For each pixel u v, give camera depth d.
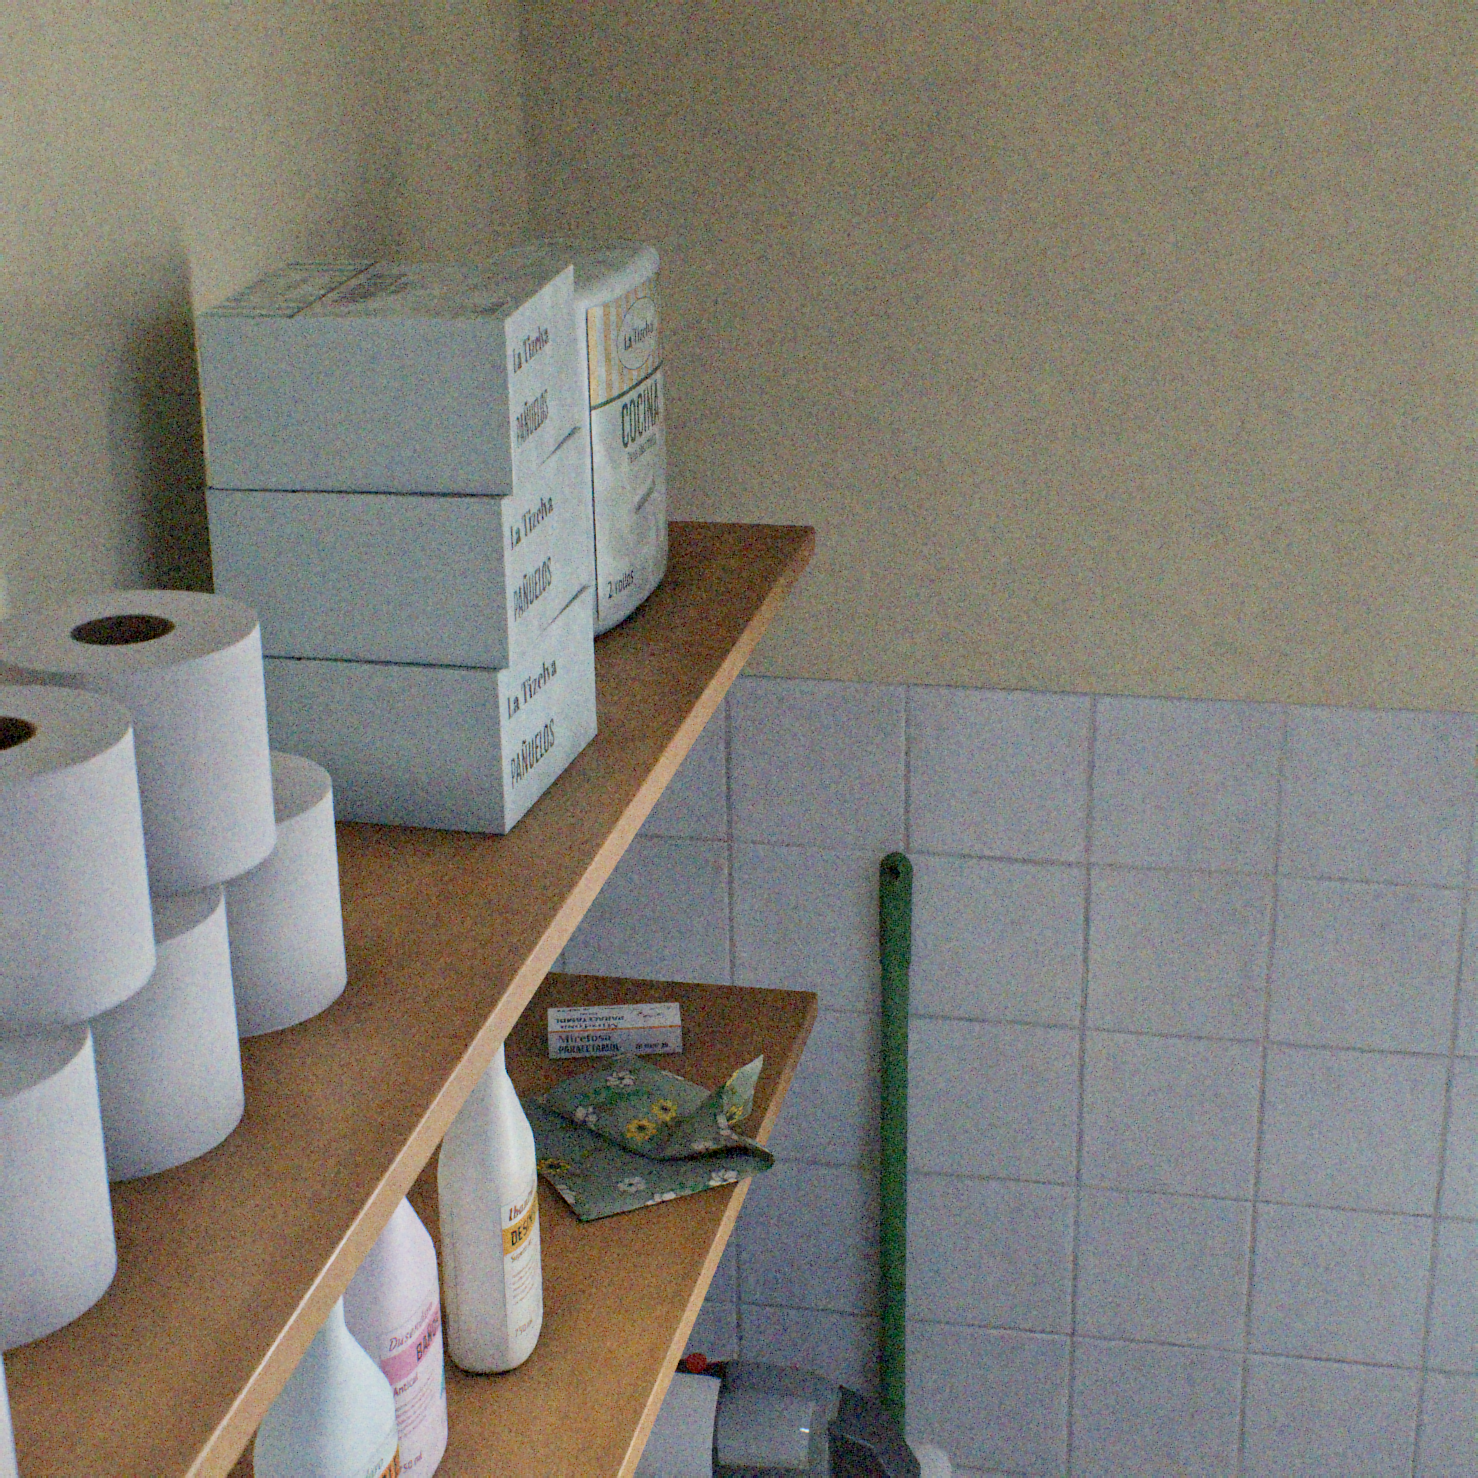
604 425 1.651
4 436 1.258
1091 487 2.072
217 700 1.064
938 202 2.018
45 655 1.056
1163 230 1.991
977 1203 2.319
